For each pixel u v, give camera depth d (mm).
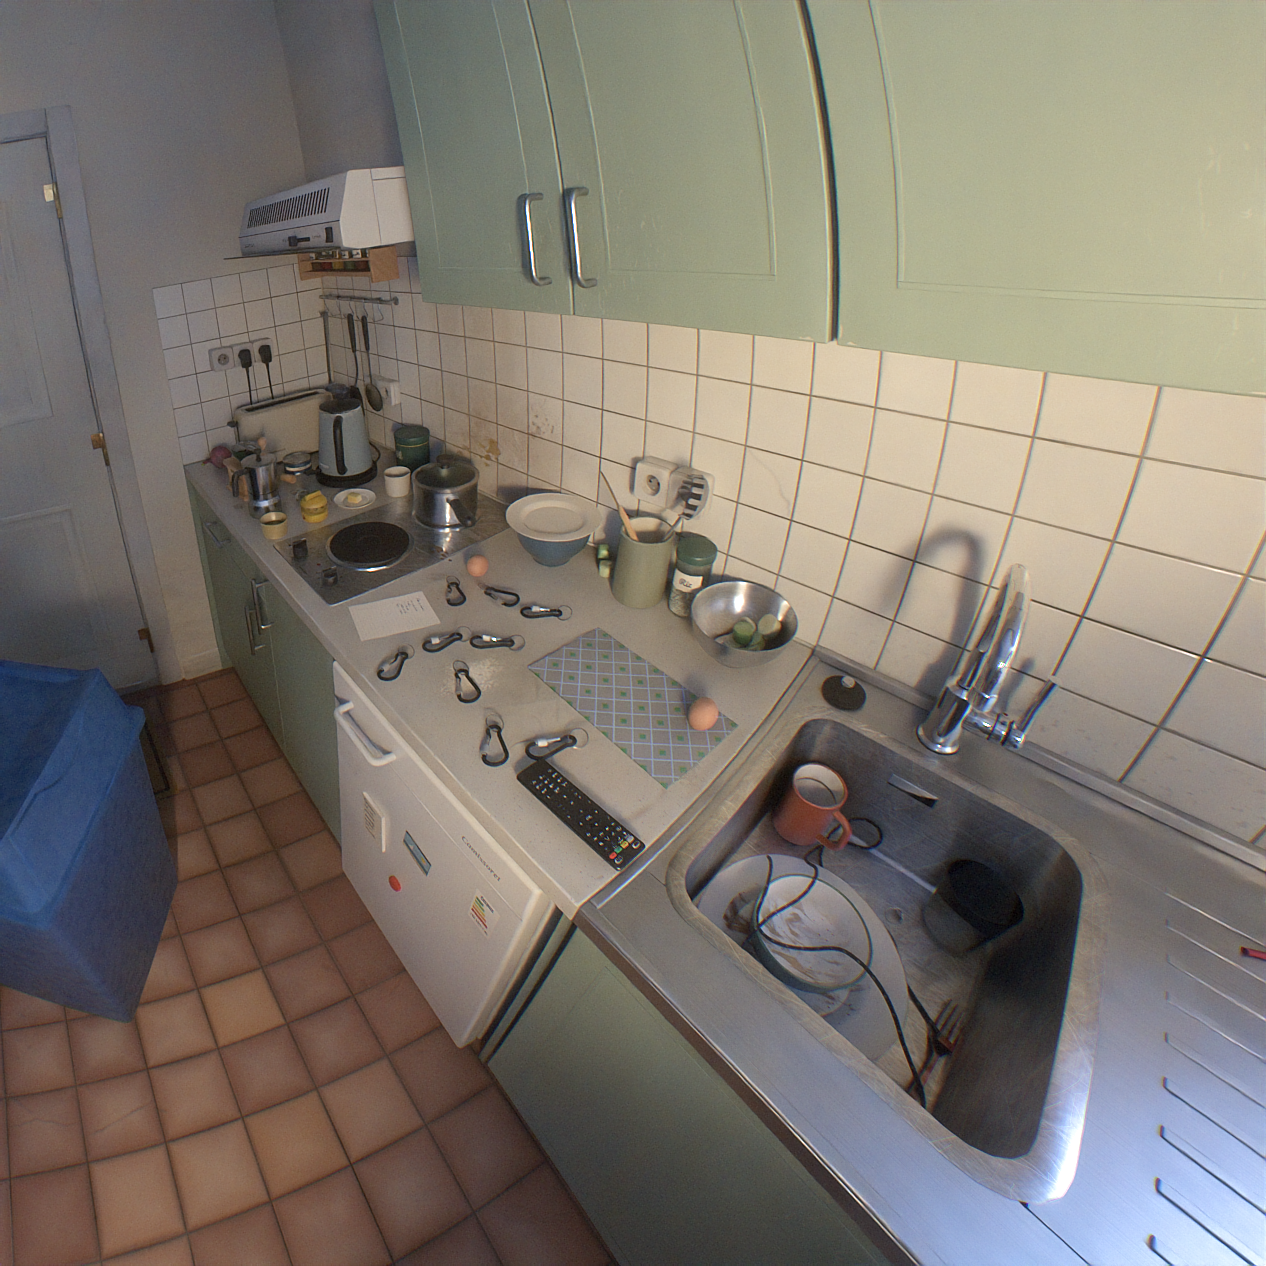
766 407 581
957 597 287
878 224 252
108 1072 584
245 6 1764
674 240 462
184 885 1089
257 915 971
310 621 977
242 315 1869
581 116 540
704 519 697
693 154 417
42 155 1647
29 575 1767
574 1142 247
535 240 658
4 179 1624
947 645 288
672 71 412
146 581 1872
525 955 451
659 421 782
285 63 1825
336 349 1922
